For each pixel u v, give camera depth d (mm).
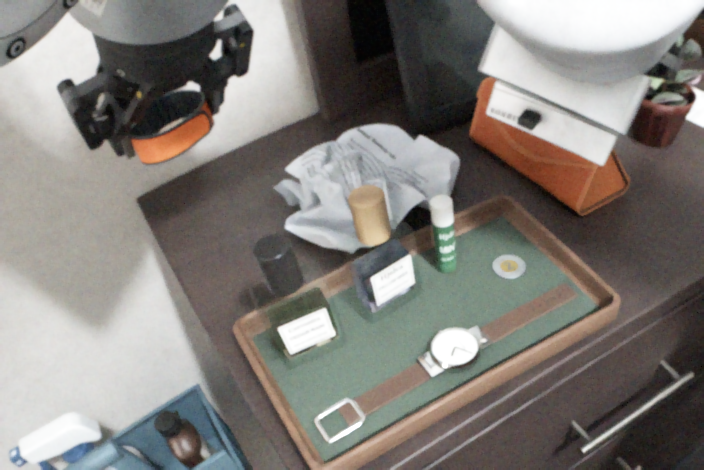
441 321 434
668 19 152
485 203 472
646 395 640
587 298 446
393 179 511
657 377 613
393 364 415
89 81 276
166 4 207
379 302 415
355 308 440
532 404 451
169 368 755
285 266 334
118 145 350
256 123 568
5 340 549
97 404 711
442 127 556
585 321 412
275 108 568
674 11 150
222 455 641
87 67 408
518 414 449
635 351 507
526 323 430
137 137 348
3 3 119
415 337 427
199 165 563
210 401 858
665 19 152
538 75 282
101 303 608
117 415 750
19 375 594
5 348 556
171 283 656
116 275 595
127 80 285
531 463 564
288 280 344
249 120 560
